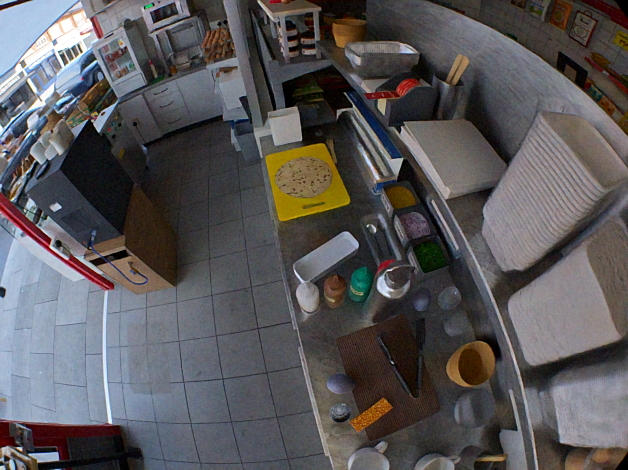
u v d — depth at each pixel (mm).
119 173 1329
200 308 1720
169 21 1671
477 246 350
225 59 1693
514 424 429
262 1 1034
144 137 2640
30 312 1705
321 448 1194
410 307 750
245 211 2125
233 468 1125
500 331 291
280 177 1042
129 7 1546
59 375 1375
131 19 1684
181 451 1170
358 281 669
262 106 1341
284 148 1155
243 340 1591
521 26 1680
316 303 694
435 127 459
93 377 1411
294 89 1292
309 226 928
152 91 2228
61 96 1377
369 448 515
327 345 716
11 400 1088
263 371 1479
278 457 1172
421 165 444
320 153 1102
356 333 723
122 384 1406
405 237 810
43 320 1661
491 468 419
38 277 1946
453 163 405
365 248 867
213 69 2270
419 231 826
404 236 816
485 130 469
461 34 399
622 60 646
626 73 671
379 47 622
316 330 742
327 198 971
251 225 2048
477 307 648
